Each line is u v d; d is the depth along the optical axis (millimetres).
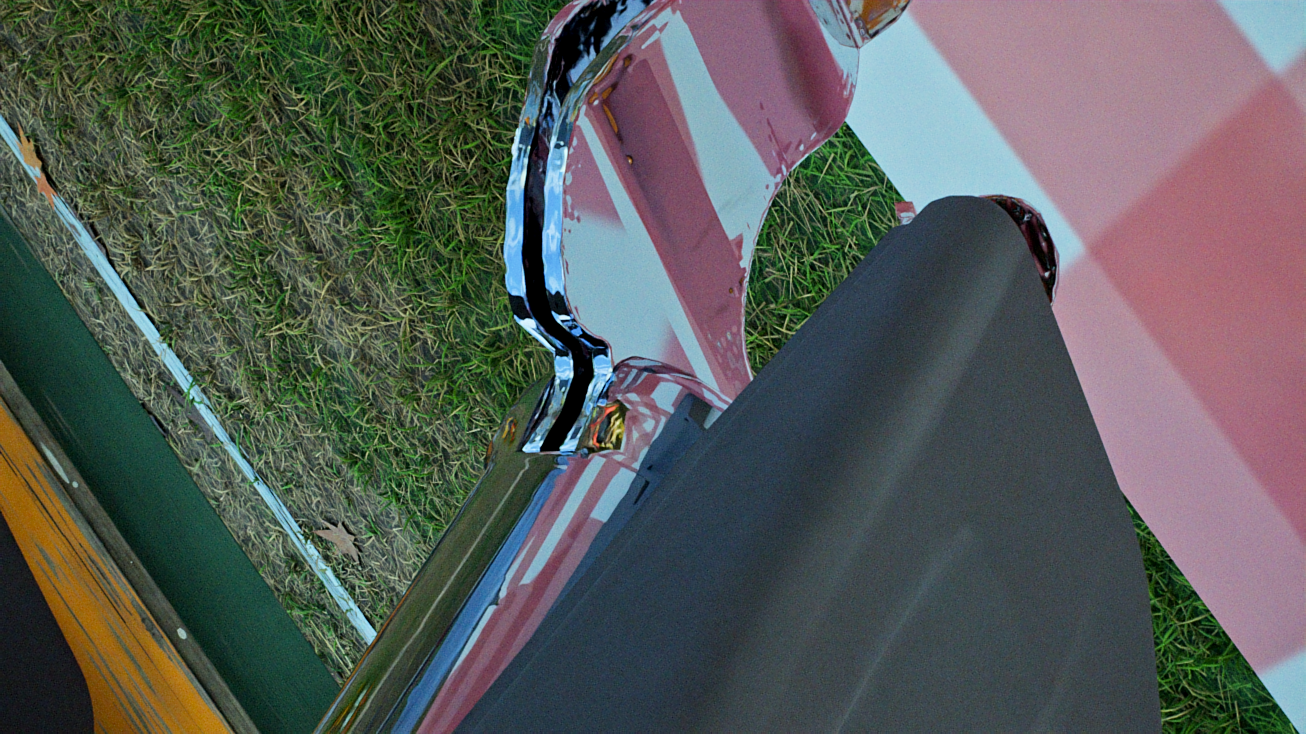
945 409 71
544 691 60
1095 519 79
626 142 96
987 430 73
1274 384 196
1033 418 76
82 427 2501
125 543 2213
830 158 2012
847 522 64
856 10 109
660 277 97
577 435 94
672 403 94
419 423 2827
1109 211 200
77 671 105
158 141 2963
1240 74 182
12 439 2191
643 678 58
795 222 2092
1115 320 206
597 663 60
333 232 2738
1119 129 195
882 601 65
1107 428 214
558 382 96
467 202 2491
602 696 58
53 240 3424
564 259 93
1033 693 72
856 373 69
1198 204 192
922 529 68
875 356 70
